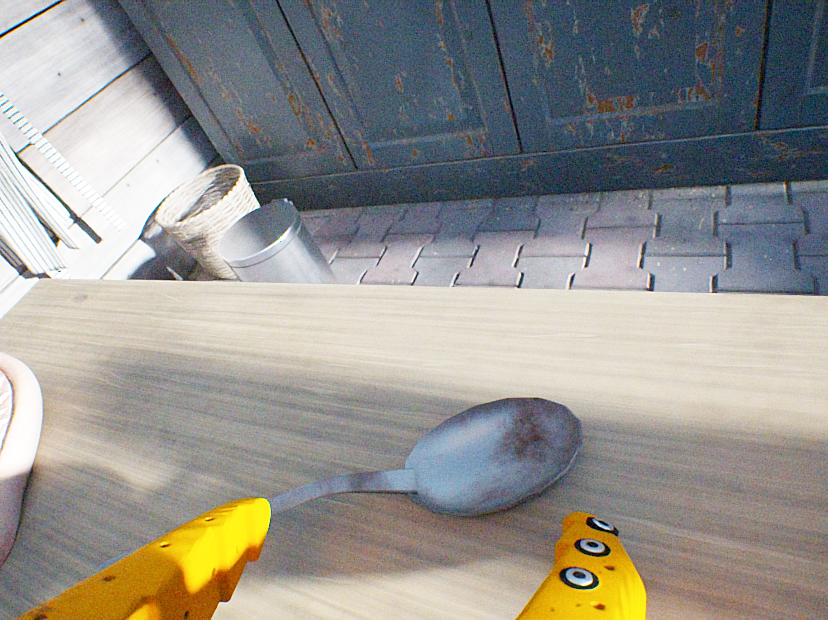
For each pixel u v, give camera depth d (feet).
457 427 0.404
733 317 0.399
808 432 0.325
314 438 0.463
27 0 4.277
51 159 4.061
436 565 0.352
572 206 4.392
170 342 0.646
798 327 0.375
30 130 3.907
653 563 0.308
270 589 0.381
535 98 3.972
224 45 4.629
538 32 3.622
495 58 3.849
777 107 3.397
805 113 3.361
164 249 5.561
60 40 4.529
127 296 0.768
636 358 0.405
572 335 0.441
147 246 5.385
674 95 3.599
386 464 0.420
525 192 4.662
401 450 0.424
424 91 4.273
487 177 4.689
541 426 0.381
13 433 0.558
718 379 0.370
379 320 0.539
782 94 3.328
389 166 5.013
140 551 0.263
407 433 0.433
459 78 4.084
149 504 0.478
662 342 0.406
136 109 5.202
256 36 4.446
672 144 3.846
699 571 0.297
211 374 0.575
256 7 4.226
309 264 4.004
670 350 0.399
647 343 0.411
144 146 5.301
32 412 0.590
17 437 0.557
